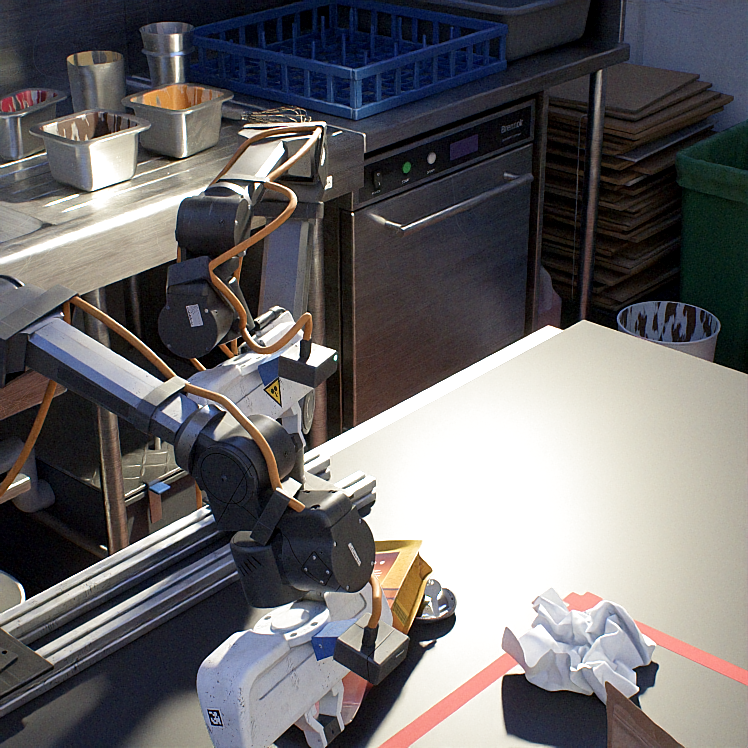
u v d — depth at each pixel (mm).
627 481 1804
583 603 1571
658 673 1462
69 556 2806
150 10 3067
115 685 1446
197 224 1332
